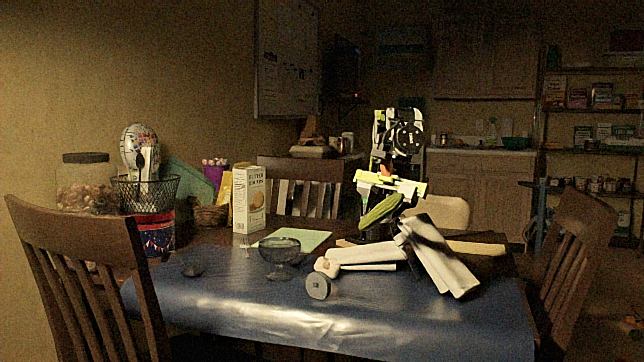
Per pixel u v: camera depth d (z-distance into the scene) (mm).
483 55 4324
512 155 4056
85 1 1399
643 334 2660
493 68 4304
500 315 1051
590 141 4150
